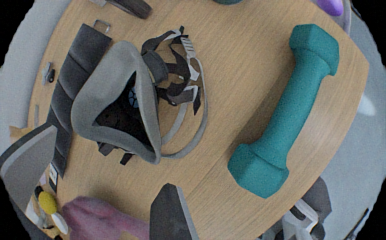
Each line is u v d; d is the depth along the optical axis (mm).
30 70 305
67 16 275
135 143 169
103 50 223
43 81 281
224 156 201
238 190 199
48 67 276
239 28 182
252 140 190
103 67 159
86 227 184
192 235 54
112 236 210
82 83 232
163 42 209
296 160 177
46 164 63
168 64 207
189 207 219
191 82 204
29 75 310
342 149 737
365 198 630
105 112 202
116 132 170
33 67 312
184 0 196
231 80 191
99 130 169
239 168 150
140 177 236
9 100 253
